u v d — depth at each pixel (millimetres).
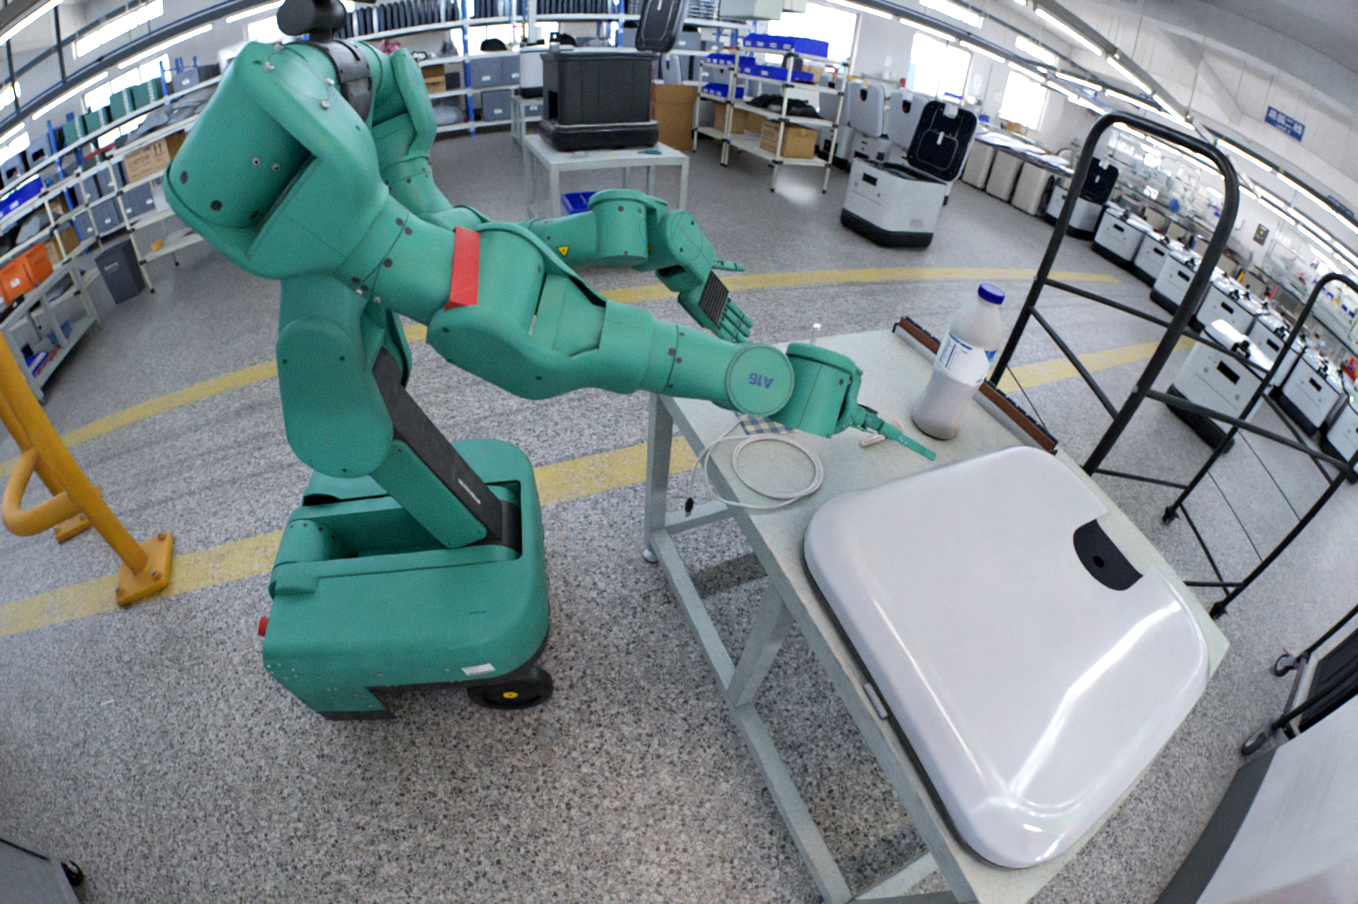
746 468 790
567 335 476
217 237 283
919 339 1085
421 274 389
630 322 494
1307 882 256
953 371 779
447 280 402
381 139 602
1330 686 614
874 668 532
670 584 1210
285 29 315
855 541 620
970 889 379
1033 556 598
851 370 556
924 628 533
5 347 561
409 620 801
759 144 4440
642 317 501
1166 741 423
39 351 1920
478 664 846
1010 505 669
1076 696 456
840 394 560
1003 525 638
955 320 749
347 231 328
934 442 868
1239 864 491
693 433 851
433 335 416
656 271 781
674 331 513
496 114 5860
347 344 548
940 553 601
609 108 2287
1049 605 542
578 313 485
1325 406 2214
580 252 664
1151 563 686
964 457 846
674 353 507
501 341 419
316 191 293
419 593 840
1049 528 636
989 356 740
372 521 982
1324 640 828
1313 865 267
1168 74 7249
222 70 3910
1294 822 418
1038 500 678
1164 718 428
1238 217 8377
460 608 829
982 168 5805
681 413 884
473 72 5291
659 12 2156
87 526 1210
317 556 899
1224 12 2574
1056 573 577
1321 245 6033
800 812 824
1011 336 1193
